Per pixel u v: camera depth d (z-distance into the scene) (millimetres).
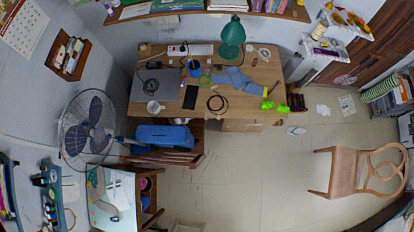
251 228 1387
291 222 1380
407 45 681
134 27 979
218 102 1010
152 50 1136
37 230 303
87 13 762
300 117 1734
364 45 941
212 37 1124
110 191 867
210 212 1457
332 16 639
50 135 622
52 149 617
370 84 1591
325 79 1628
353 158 1141
